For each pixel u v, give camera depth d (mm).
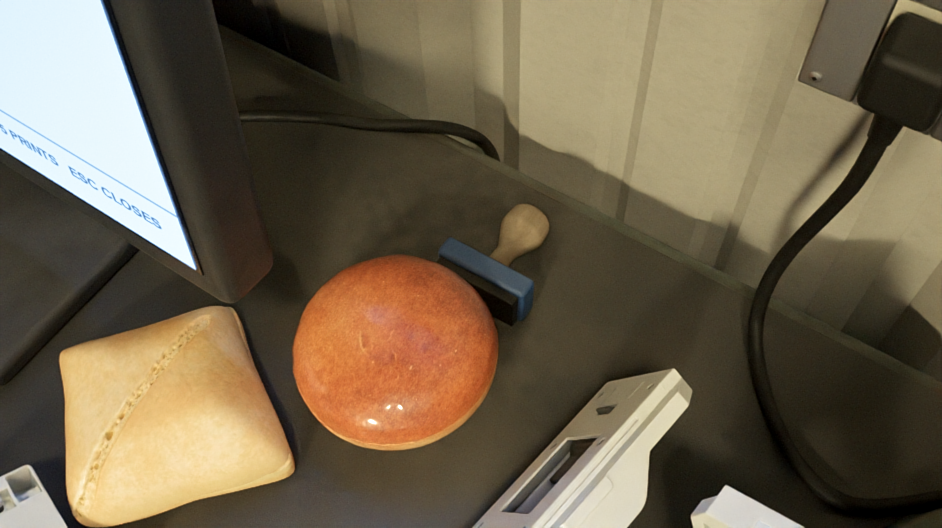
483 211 567
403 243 556
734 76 485
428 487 474
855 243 533
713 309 525
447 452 484
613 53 527
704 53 485
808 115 475
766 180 530
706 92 505
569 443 450
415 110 693
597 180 629
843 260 549
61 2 301
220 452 449
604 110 569
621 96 554
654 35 497
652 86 527
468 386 457
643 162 583
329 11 662
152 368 462
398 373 452
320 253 554
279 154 597
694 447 481
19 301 524
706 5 460
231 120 347
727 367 505
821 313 606
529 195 573
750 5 445
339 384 453
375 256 552
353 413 450
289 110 594
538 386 503
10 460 489
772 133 501
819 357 507
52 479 483
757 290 492
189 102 321
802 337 514
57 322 523
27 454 491
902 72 322
